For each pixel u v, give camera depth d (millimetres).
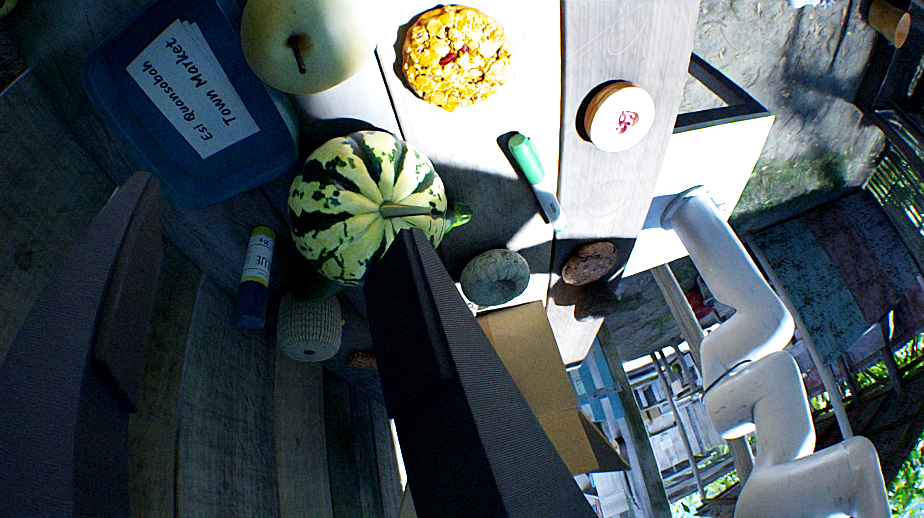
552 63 242
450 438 51
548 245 433
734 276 439
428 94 231
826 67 1047
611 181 359
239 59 189
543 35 222
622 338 3621
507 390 54
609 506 2177
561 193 362
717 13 897
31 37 96
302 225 217
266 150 253
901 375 1633
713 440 6193
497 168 321
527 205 368
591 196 373
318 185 210
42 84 128
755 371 347
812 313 1767
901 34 554
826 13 783
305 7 122
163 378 253
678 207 548
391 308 68
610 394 2032
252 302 265
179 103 194
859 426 1848
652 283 2565
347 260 222
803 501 159
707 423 6479
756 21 902
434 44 200
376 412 829
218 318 369
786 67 1079
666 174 490
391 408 63
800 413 256
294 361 526
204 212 286
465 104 243
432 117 266
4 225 108
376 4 151
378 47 213
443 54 204
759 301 394
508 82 251
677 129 431
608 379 2092
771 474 212
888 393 1646
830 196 2218
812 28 873
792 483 181
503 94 259
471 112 269
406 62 217
